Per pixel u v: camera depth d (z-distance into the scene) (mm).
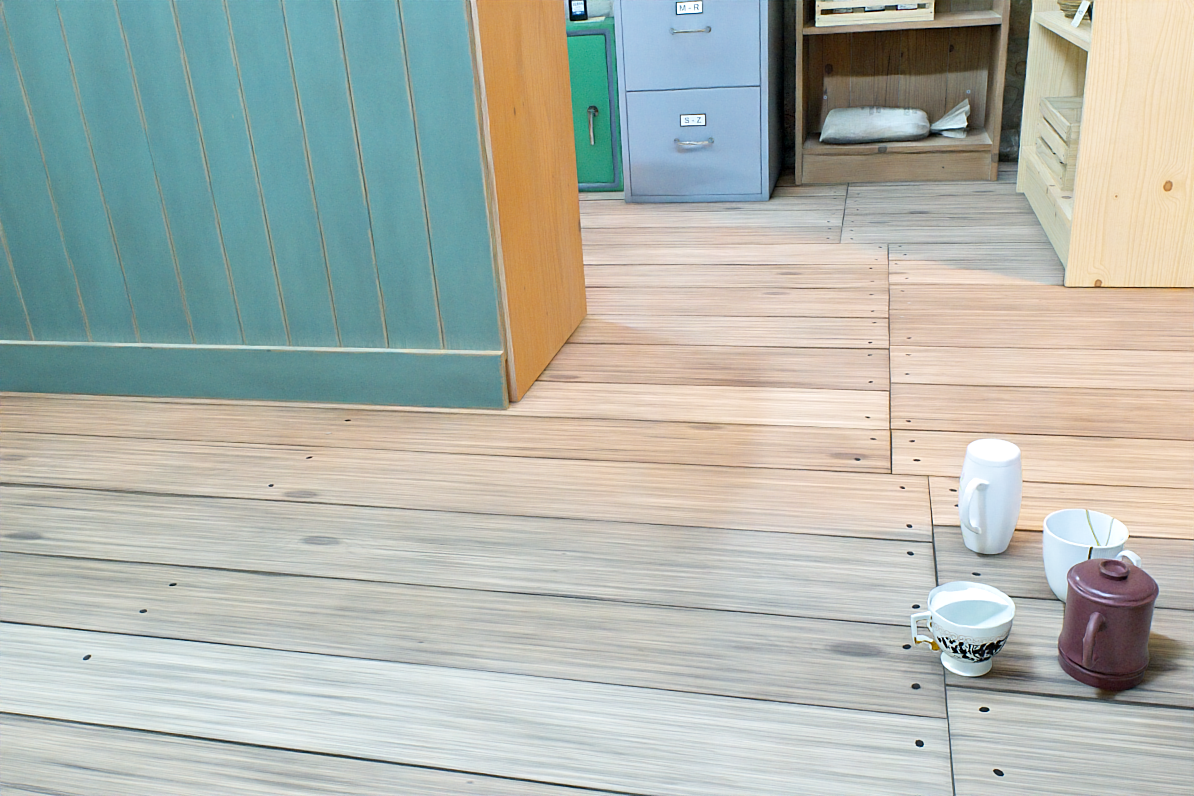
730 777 1053
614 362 2148
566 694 1190
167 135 1923
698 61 3269
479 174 1806
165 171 1953
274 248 1961
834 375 2002
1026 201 3146
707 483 1635
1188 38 2135
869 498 1556
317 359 2012
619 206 3473
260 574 1487
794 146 3868
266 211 1935
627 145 3426
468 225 1848
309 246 1942
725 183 3396
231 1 1794
